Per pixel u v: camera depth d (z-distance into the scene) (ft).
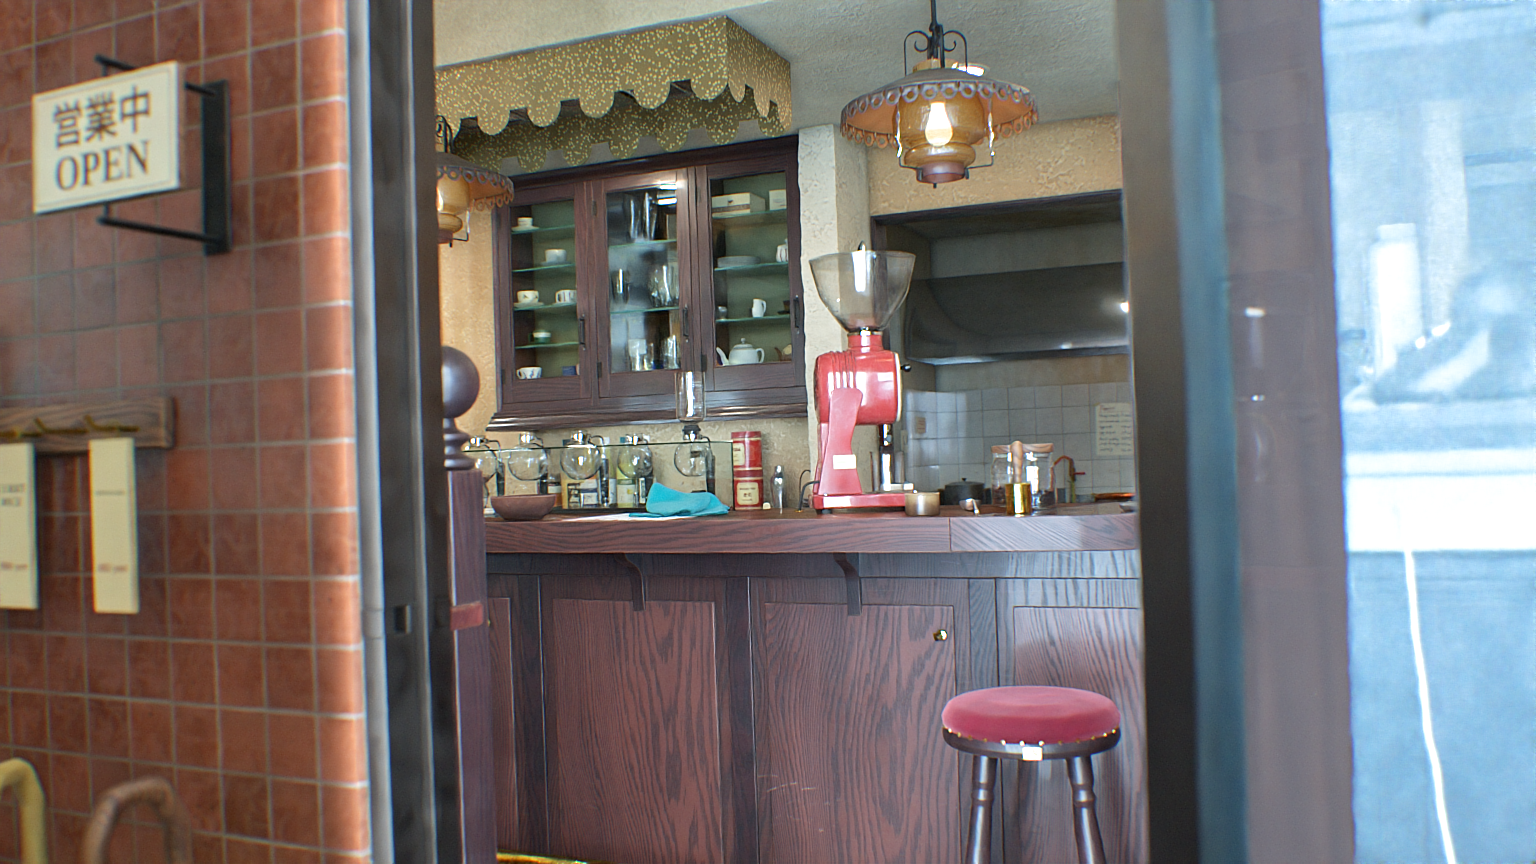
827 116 13.609
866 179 14.969
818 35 10.927
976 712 7.279
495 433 17.200
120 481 4.557
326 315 4.386
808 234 14.054
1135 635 8.300
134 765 4.784
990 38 11.147
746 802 9.423
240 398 4.552
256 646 4.522
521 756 10.276
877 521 8.291
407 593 4.476
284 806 4.471
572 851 10.054
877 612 9.022
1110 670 8.365
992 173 14.426
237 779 4.563
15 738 5.071
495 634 10.349
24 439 4.963
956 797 8.787
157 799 4.080
